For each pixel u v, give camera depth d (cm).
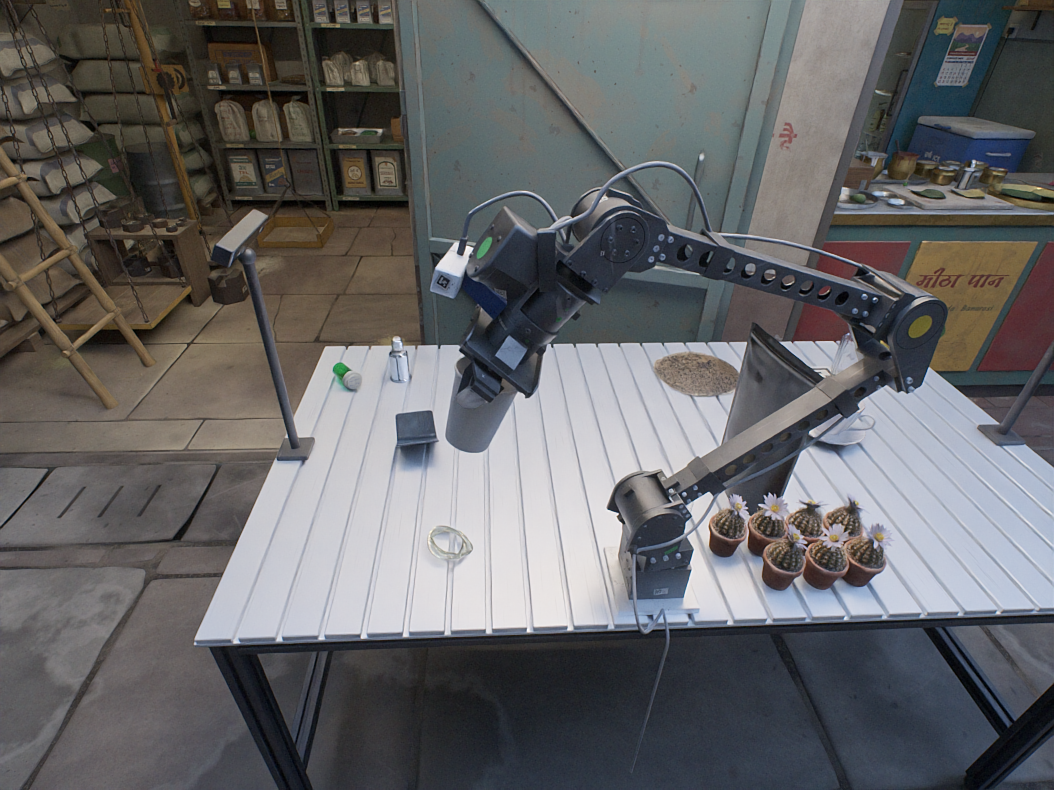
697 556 93.5
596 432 120.1
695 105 134.9
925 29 403.7
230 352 282.6
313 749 133.7
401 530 96.9
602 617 83.8
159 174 402.7
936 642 138.2
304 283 353.2
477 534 96.5
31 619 160.2
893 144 446.3
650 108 138.0
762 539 90.5
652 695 87.8
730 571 91.1
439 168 161.7
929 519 101.2
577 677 149.3
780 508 89.4
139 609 163.6
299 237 413.4
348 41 444.9
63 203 310.3
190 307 323.4
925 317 64.9
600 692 146.1
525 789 127.8
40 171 297.5
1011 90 403.3
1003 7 385.1
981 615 86.8
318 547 93.6
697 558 93.1
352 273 368.5
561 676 149.5
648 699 144.9
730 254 57.8
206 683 146.2
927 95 427.6
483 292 57.4
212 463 215.9
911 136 443.6
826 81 159.8
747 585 88.9
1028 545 96.7
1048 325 238.3
